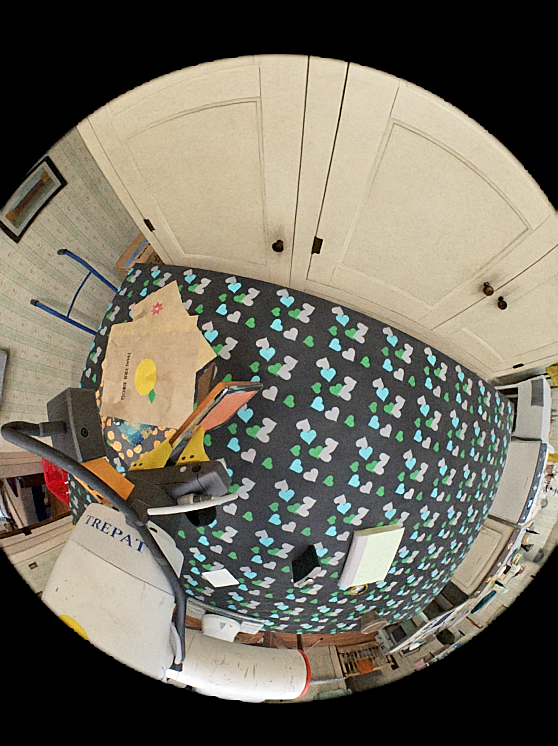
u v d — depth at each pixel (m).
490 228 0.140
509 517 0.453
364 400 0.483
